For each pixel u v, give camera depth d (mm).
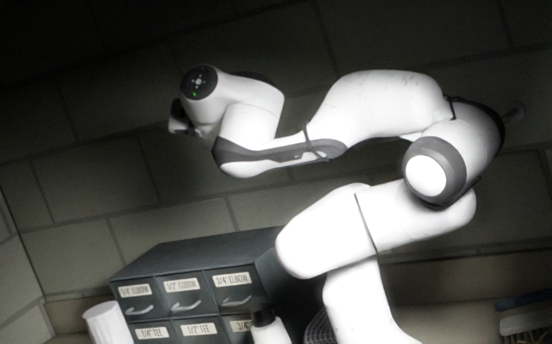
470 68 2223
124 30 2557
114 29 2568
